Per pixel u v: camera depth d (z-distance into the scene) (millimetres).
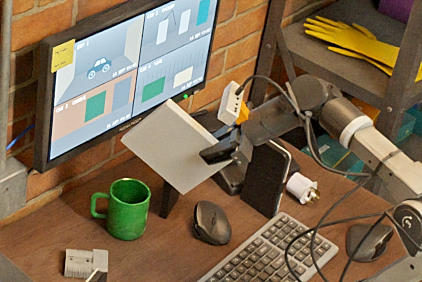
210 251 1830
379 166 1377
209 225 1846
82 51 1639
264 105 1529
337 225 1913
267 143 1862
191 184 1652
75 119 1717
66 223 1878
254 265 1771
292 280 1754
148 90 1842
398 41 2242
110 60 1709
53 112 1662
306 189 1936
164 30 1785
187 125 1584
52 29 1696
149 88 1841
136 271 1775
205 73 1964
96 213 1866
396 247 1866
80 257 1770
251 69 2281
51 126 1676
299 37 2235
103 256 1770
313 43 2214
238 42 2178
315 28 2226
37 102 1657
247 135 1536
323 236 1883
